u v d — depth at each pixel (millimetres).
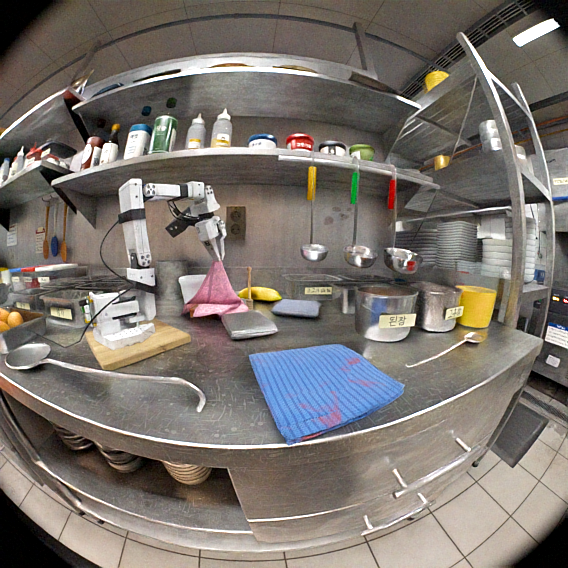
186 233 718
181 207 703
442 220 2619
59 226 592
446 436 194
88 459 251
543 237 1158
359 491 182
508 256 393
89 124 438
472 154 1954
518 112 330
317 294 633
